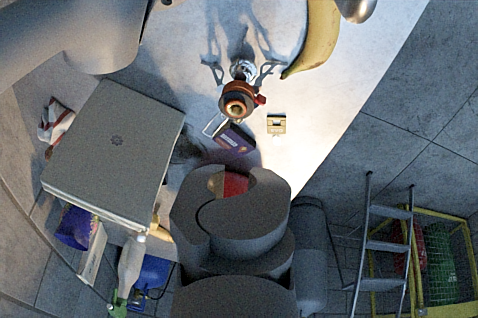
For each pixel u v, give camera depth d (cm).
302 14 26.4
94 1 13.1
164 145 34.2
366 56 29.0
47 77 35.3
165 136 35.0
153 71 34.0
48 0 10.8
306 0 25.1
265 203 16.5
